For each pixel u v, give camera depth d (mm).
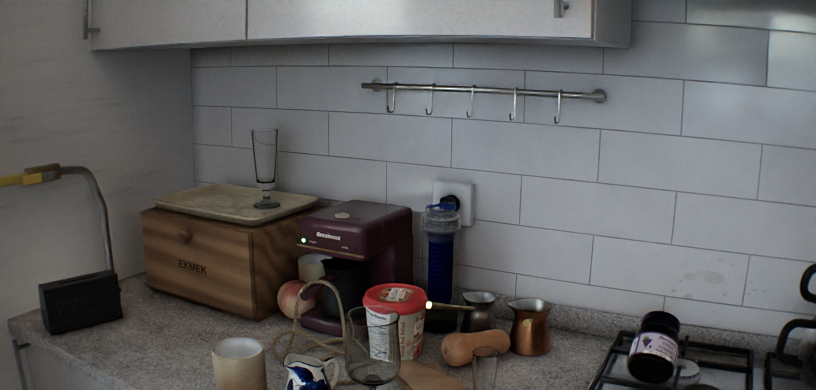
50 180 1208
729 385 991
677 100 1090
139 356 1079
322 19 1016
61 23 1234
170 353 1103
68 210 1314
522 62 1211
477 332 1131
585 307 1236
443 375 1024
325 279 1176
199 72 1596
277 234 1299
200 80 1599
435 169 1334
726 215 1083
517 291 1297
